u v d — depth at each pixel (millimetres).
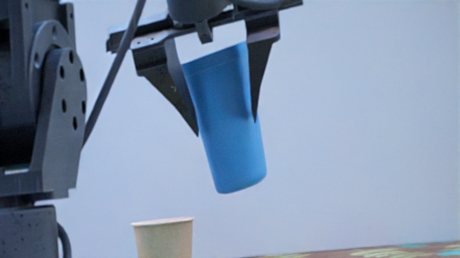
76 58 537
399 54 1166
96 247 1306
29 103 507
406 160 1168
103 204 1300
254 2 628
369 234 1186
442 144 1153
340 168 1195
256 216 1232
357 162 1188
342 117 1192
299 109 1209
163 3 1263
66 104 523
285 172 1218
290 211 1217
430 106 1156
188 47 1254
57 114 513
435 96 1154
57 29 536
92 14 1296
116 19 1285
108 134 1294
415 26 1159
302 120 1208
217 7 833
